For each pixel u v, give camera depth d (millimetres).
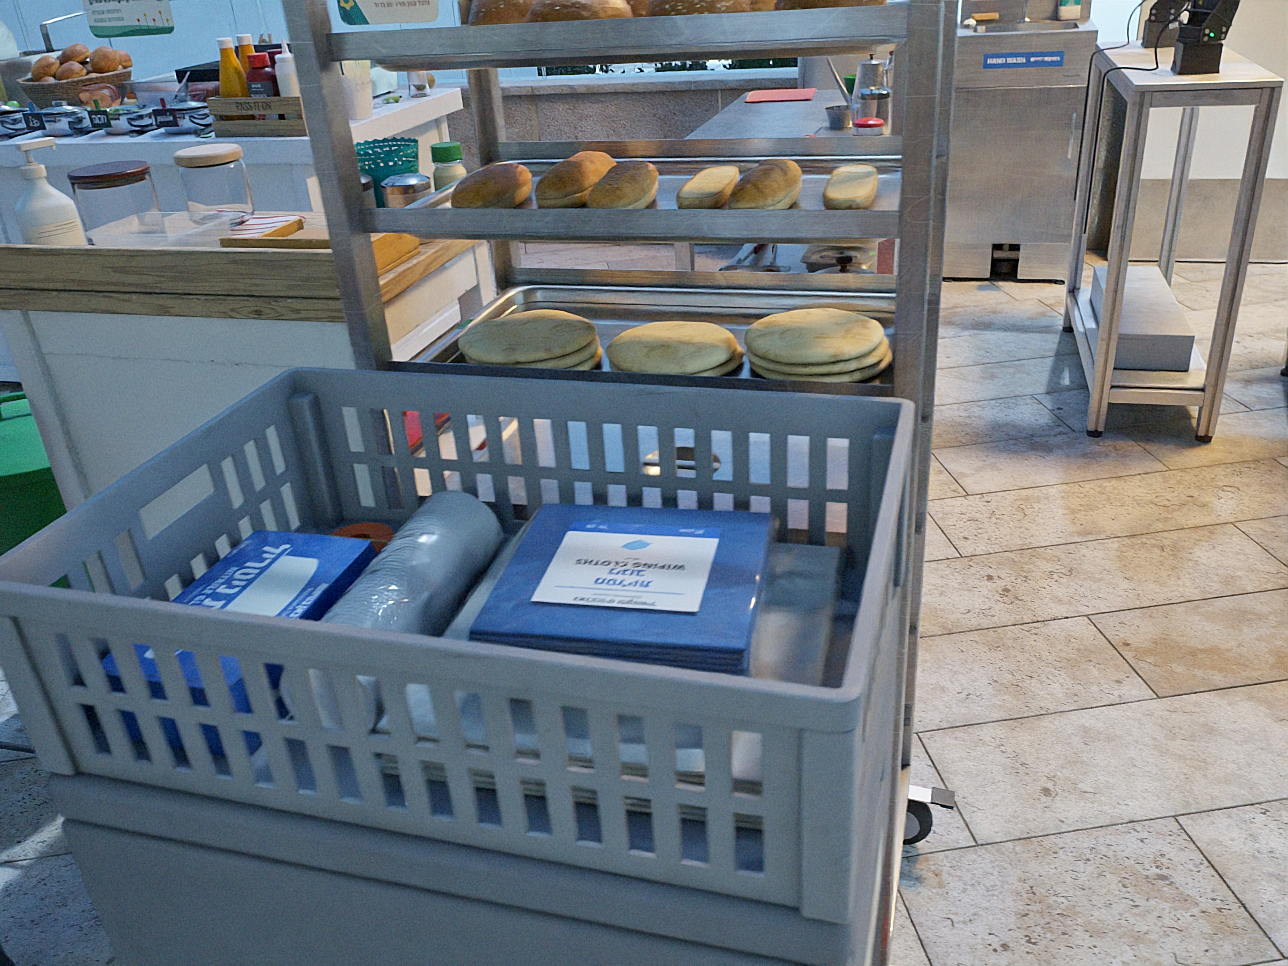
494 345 1188
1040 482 2660
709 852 645
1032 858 1623
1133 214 2579
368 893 747
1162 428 2880
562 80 4750
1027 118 3744
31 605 711
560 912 700
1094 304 3293
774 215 940
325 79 985
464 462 1039
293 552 931
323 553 926
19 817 1849
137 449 1584
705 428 946
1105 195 4240
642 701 594
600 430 978
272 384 1018
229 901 800
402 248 1471
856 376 1129
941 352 3473
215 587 887
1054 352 3408
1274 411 2926
